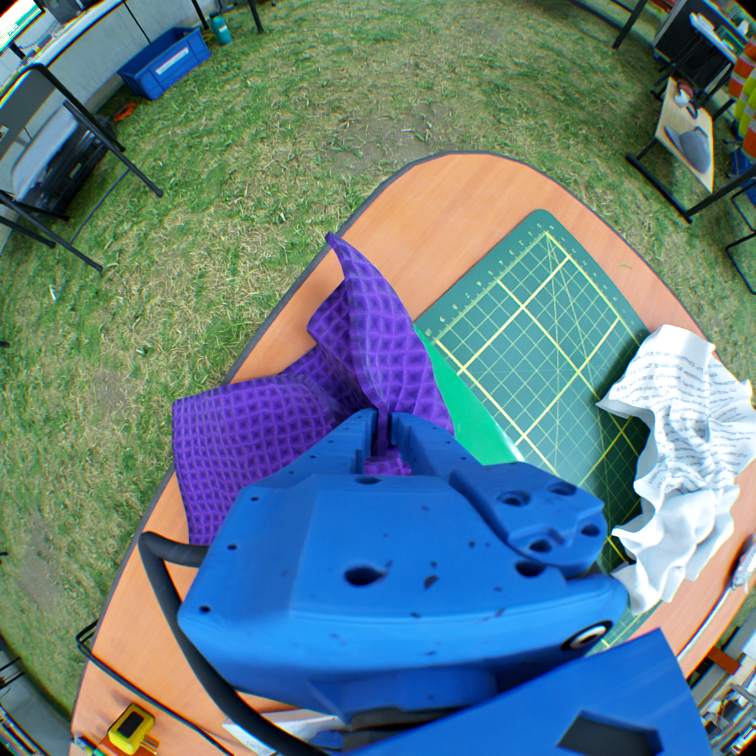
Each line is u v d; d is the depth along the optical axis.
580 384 0.171
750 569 0.135
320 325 0.143
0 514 0.925
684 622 0.158
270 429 0.163
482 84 0.973
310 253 0.942
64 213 0.994
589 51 0.994
